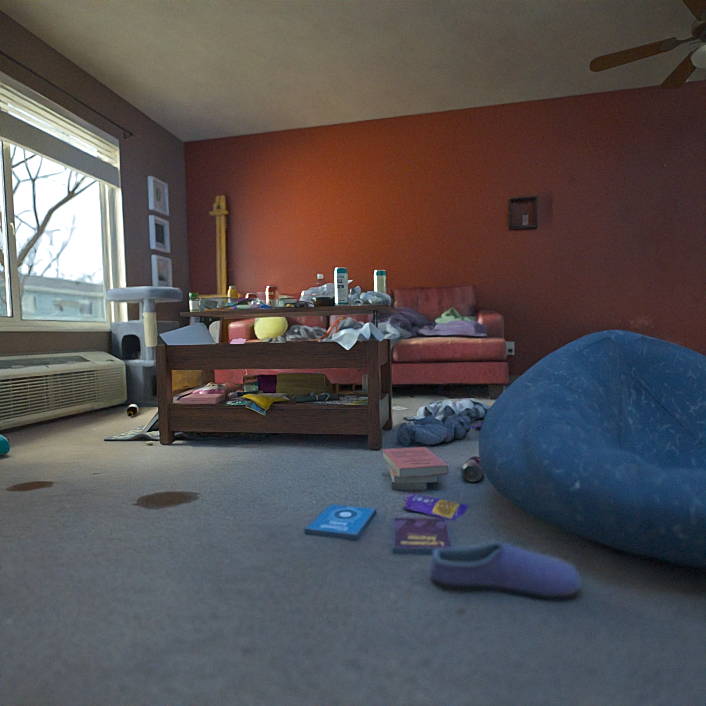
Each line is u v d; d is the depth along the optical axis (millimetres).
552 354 1346
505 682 644
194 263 4668
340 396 2238
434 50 3224
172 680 664
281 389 2338
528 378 1282
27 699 635
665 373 1243
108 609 843
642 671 659
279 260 4487
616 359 1291
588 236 3927
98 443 2207
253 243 4531
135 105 3878
